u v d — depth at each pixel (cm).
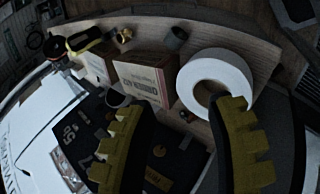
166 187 33.7
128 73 30.9
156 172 38.0
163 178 36.2
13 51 114.6
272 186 22.5
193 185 37.4
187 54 25.5
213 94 6.2
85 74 75.7
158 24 24.6
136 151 5.3
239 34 16.4
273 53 14.0
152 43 29.2
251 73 18.6
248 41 16.0
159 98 29.6
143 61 26.9
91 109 61.2
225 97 5.9
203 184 31.2
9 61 112.2
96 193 31.1
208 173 33.8
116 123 6.3
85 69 74.5
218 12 40.1
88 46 35.4
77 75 70.7
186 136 48.0
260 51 15.5
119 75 34.5
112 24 32.7
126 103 47.7
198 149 43.6
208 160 43.2
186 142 46.1
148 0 83.3
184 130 46.7
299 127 36.7
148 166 39.8
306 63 37.0
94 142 47.3
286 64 49.9
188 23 20.8
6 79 114.1
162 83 25.4
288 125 39.2
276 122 42.5
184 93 25.8
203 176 34.2
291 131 36.2
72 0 137.4
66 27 55.9
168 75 25.2
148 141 6.8
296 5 17.3
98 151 5.1
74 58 79.1
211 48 20.7
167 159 41.8
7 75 114.8
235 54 18.4
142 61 27.0
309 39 28.2
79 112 59.3
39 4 114.1
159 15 24.0
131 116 6.6
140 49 33.0
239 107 5.1
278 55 13.4
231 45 18.5
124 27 30.8
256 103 53.1
